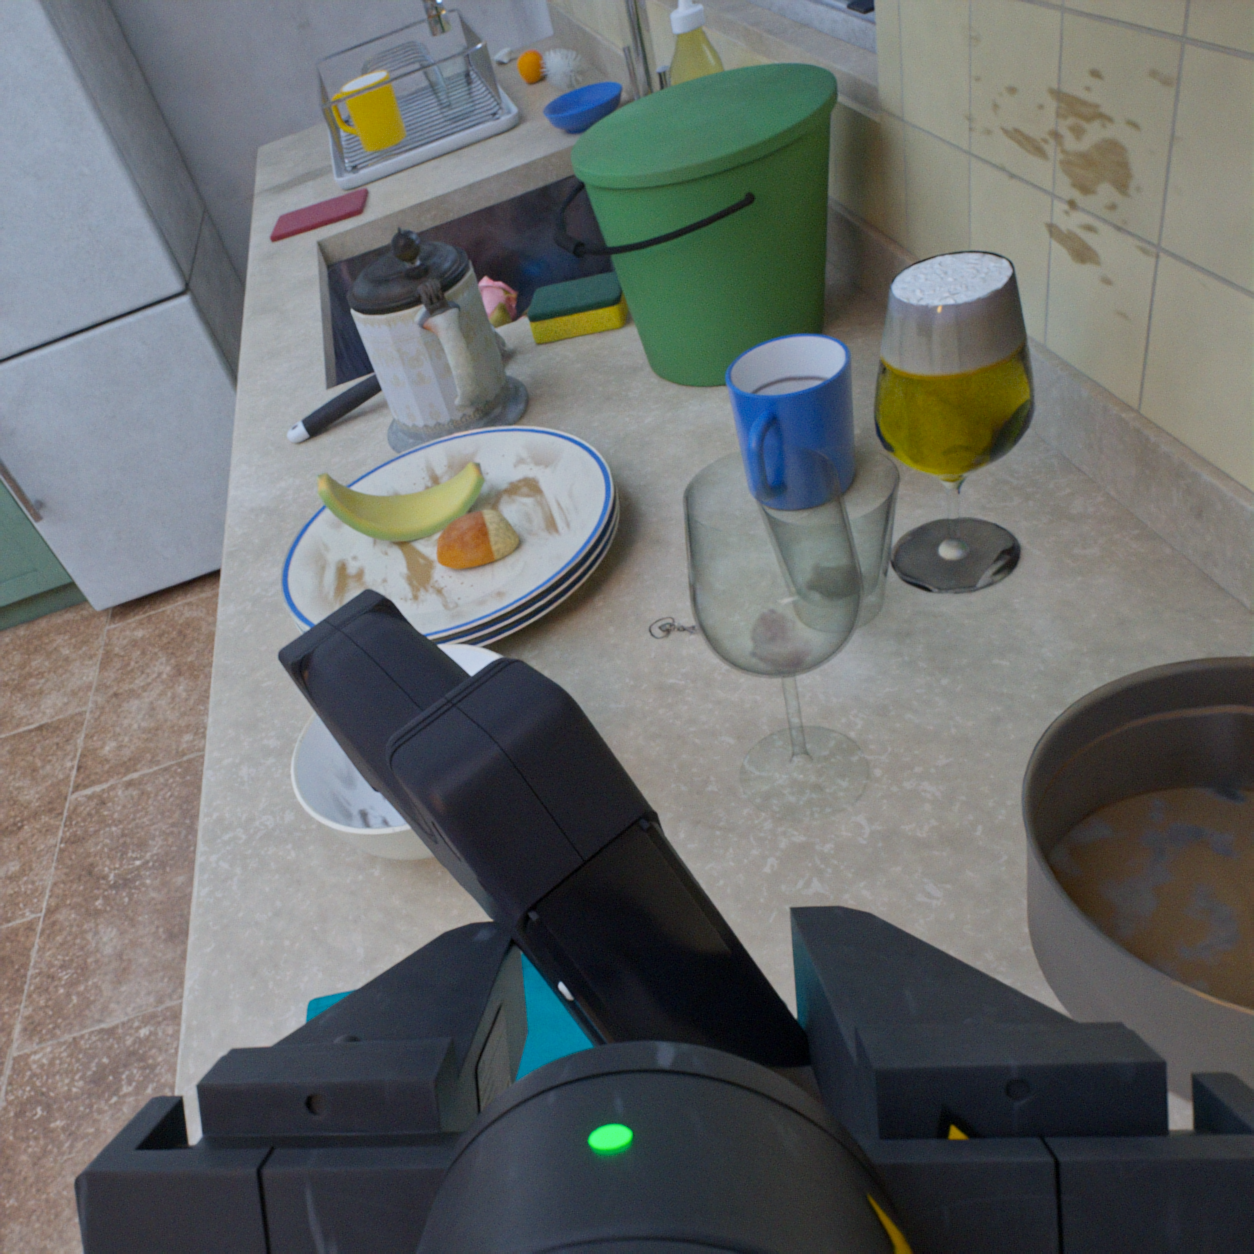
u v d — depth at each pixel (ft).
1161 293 1.835
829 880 1.707
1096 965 1.284
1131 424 2.005
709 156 2.447
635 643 2.263
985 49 2.113
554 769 0.617
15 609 9.299
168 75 8.378
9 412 7.666
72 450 7.924
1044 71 1.950
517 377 3.346
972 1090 0.425
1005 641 1.962
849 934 0.642
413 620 2.384
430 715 0.662
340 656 0.880
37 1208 5.104
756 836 1.811
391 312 2.856
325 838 2.114
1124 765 1.583
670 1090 0.365
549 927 0.614
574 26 5.947
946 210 2.490
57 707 8.251
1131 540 2.053
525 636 2.391
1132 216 1.842
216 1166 0.439
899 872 1.680
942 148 2.412
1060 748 1.480
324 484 2.580
